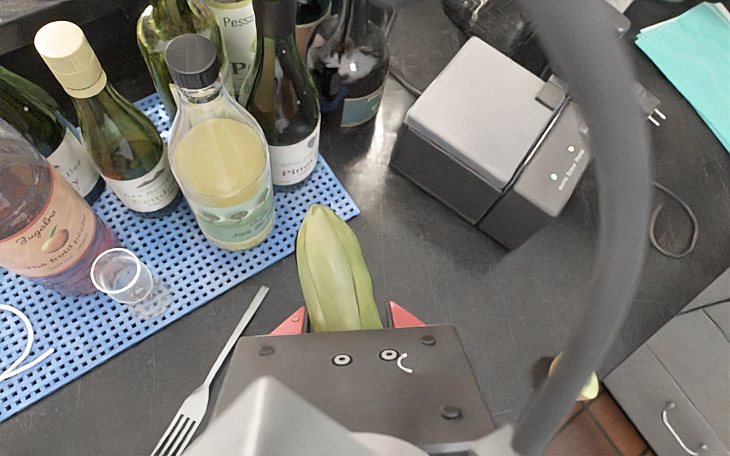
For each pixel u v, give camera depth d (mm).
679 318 1030
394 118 693
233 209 467
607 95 55
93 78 381
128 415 517
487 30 722
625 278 78
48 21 507
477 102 565
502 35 705
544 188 538
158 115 633
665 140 750
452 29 765
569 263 653
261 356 197
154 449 509
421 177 633
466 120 554
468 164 551
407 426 157
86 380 522
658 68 800
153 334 549
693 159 745
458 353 195
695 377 1075
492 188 559
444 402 168
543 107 576
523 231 587
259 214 514
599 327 85
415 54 738
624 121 58
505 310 618
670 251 682
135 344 542
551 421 99
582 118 61
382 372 185
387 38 741
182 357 545
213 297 567
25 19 490
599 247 78
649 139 746
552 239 662
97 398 518
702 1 874
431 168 603
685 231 697
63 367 523
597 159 65
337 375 184
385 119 690
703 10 856
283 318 576
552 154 555
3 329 520
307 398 172
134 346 541
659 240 686
